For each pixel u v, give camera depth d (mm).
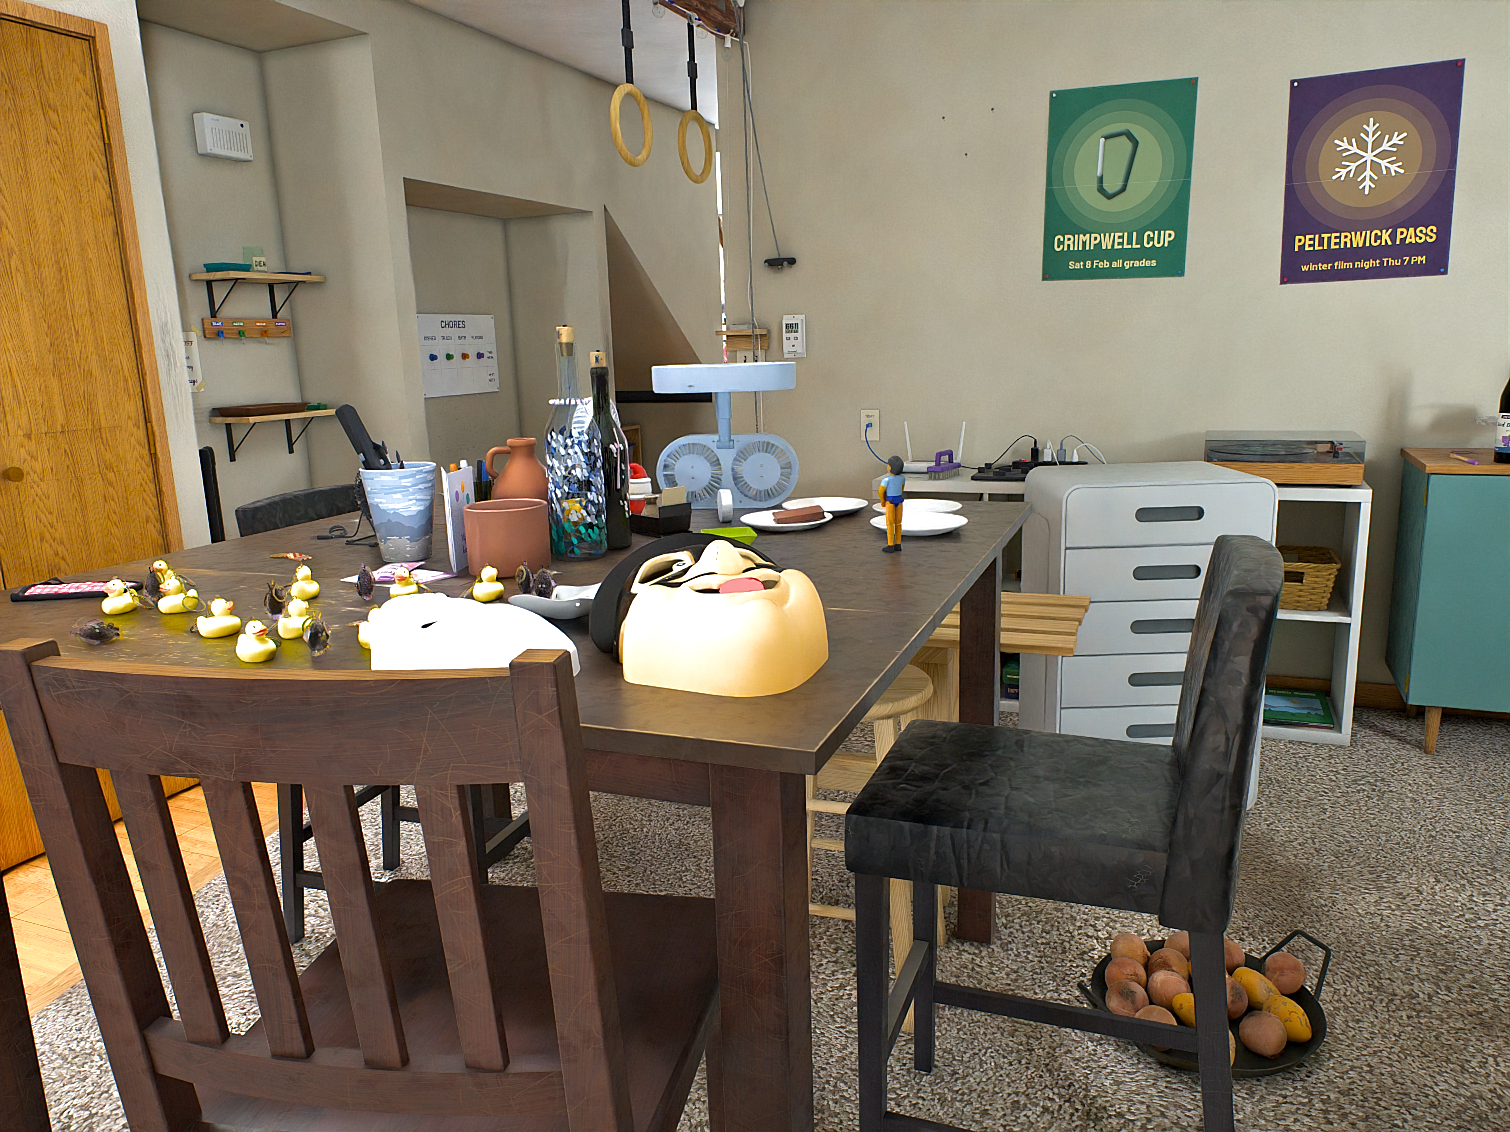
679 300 5857
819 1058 1899
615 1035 779
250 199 3848
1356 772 3025
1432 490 2945
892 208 3794
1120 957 2045
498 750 690
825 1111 1768
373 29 3676
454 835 714
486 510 1561
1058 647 2160
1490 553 2922
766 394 4121
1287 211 3331
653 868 2606
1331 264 3315
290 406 3836
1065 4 3452
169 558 1833
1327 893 2390
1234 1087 1792
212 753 712
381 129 3735
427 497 1723
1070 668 2691
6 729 2666
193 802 3080
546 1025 1013
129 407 2924
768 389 2068
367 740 690
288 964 775
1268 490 2598
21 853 2716
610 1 3884
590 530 1679
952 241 3738
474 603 1185
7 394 2626
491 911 1217
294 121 3855
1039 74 3523
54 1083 1900
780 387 2074
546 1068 780
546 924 729
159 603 1428
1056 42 3484
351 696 680
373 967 757
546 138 4640
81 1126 1791
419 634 1089
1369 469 3391
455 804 706
